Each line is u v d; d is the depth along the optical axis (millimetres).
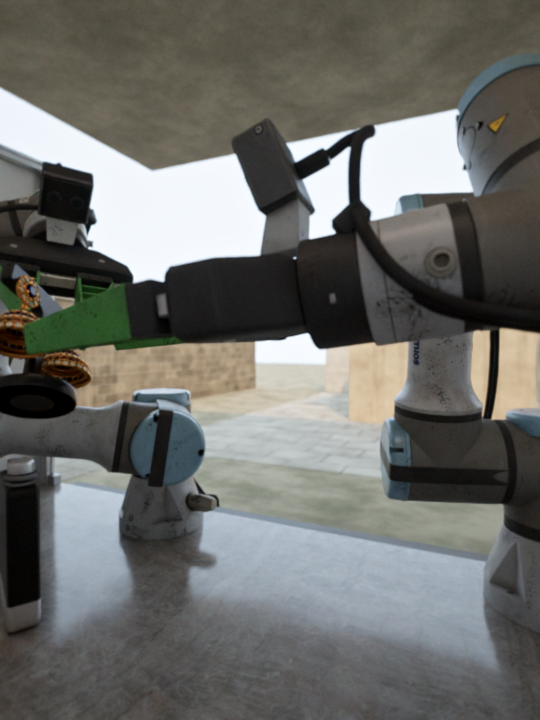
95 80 3337
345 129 4075
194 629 433
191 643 412
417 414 452
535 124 210
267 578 530
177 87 3427
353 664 385
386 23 2737
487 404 519
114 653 398
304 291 210
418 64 3132
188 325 189
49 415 293
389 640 418
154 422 527
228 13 2662
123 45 2948
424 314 199
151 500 644
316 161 236
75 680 365
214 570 549
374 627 437
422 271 191
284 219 229
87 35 2853
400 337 213
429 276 191
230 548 610
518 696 350
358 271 202
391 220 207
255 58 3078
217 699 346
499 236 182
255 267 197
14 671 374
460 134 265
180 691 354
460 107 269
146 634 425
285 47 2964
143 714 331
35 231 425
